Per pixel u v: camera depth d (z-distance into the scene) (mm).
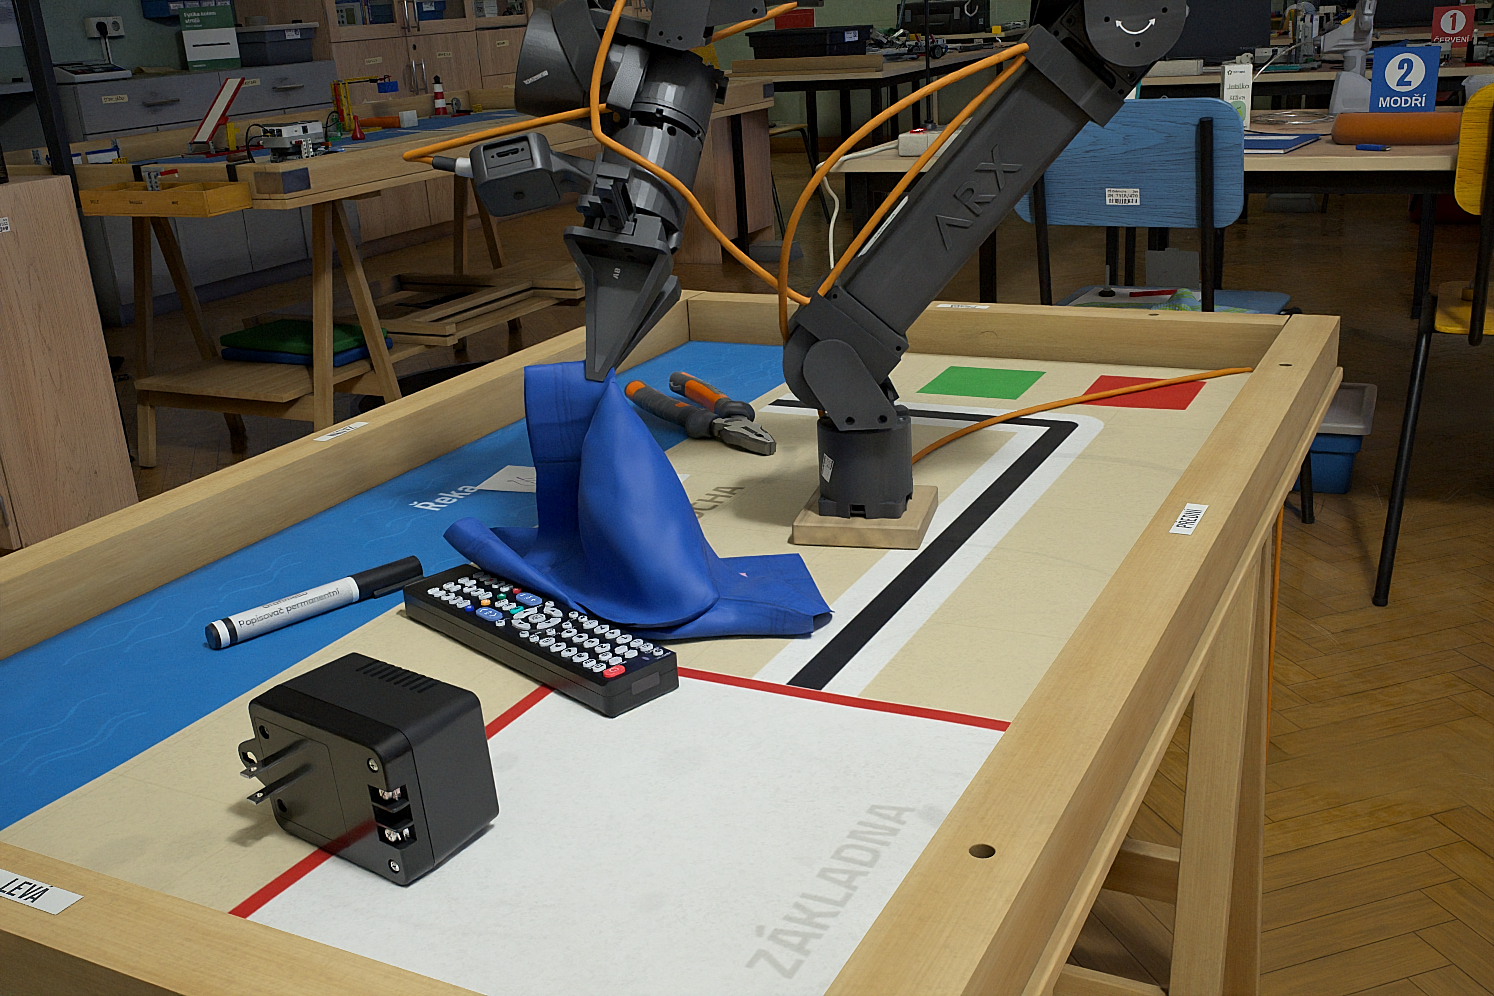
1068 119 847
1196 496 852
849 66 5338
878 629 807
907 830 611
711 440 1171
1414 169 2192
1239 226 5882
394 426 1127
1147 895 1426
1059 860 543
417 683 621
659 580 813
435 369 4310
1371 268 4936
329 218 3230
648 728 714
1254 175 2332
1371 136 2326
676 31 828
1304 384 1075
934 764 661
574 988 526
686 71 853
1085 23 814
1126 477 1019
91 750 728
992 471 1053
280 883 603
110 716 764
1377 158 2210
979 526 949
